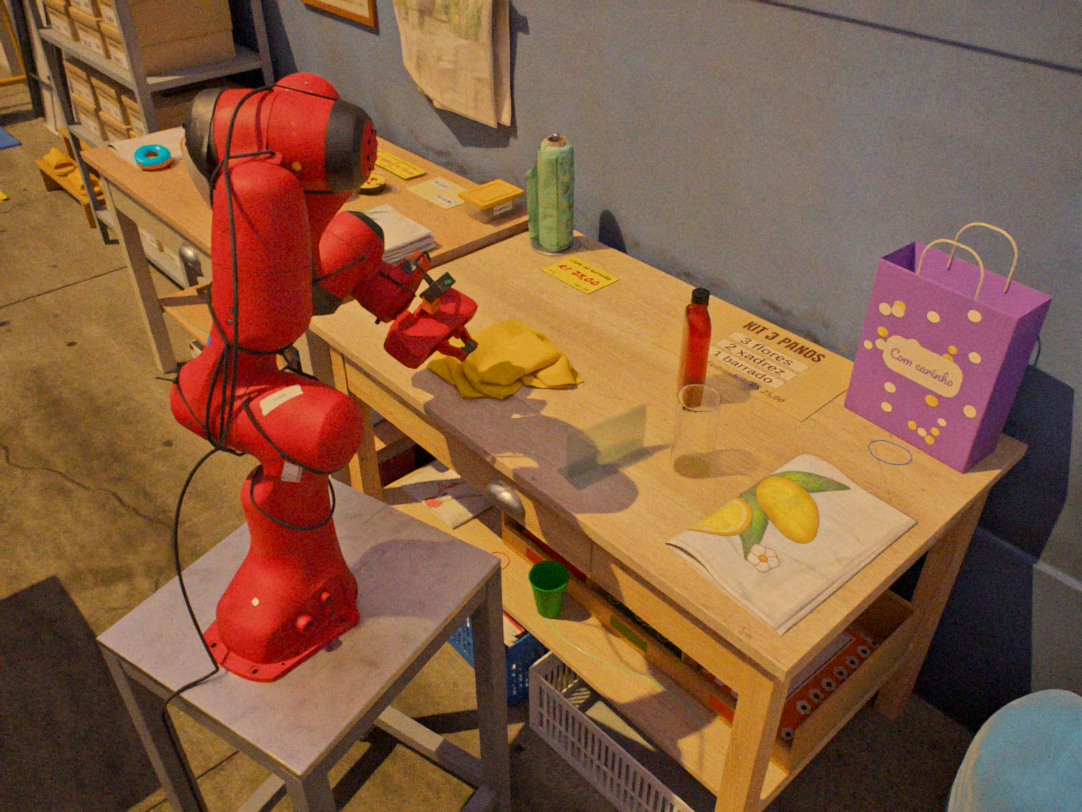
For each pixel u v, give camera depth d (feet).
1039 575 5.580
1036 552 5.558
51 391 9.783
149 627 4.229
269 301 3.362
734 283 6.478
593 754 6.335
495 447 5.165
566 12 6.614
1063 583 5.481
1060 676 5.764
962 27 4.647
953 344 4.735
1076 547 5.349
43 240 12.616
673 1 5.887
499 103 7.511
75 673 6.898
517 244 7.167
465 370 5.596
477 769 5.782
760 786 4.857
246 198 3.223
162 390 9.809
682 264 6.780
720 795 4.945
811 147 5.574
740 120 5.878
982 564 5.857
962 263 4.883
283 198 3.272
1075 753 4.635
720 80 5.867
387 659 4.090
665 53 6.104
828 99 5.360
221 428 3.574
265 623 3.960
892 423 5.239
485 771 5.619
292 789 3.778
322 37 9.204
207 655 4.103
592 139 6.946
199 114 3.389
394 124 8.877
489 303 6.440
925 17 4.762
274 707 3.889
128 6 9.015
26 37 15.222
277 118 3.373
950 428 4.943
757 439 5.232
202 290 9.809
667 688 5.835
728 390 5.614
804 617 4.193
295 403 3.505
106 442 9.101
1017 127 4.646
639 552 4.517
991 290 4.810
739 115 5.868
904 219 5.313
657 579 4.405
